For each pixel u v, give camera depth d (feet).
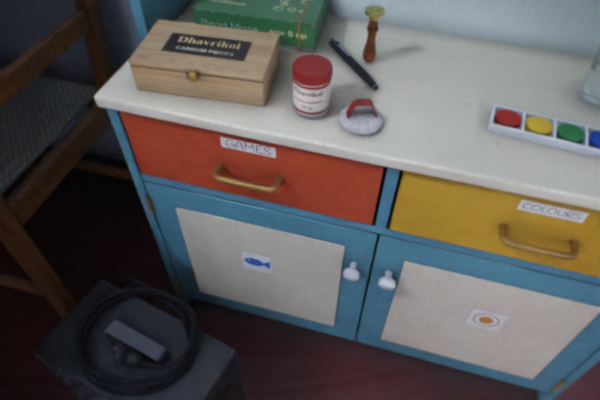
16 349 3.670
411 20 2.761
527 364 3.134
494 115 2.267
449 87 2.424
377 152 2.094
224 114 2.227
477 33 2.718
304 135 2.151
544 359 3.034
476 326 2.959
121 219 4.512
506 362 3.186
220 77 2.186
